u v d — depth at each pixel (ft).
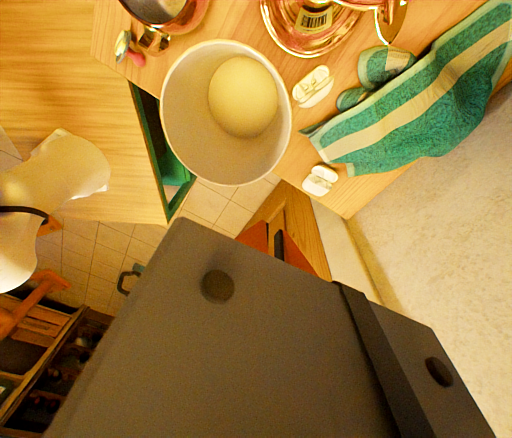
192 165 0.801
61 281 5.668
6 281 1.271
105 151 1.959
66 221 4.422
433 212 1.030
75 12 1.386
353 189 1.355
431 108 0.937
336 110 1.094
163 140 2.690
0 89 1.708
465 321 0.753
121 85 1.621
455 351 0.739
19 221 1.349
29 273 1.378
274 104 1.089
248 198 3.722
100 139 1.893
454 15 0.856
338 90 1.041
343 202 1.418
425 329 0.205
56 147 1.725
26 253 1.362
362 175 1.294
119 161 2.009
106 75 1.589
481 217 0.852
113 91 1.650
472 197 0.913
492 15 0.837
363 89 0.982
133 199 2.265
